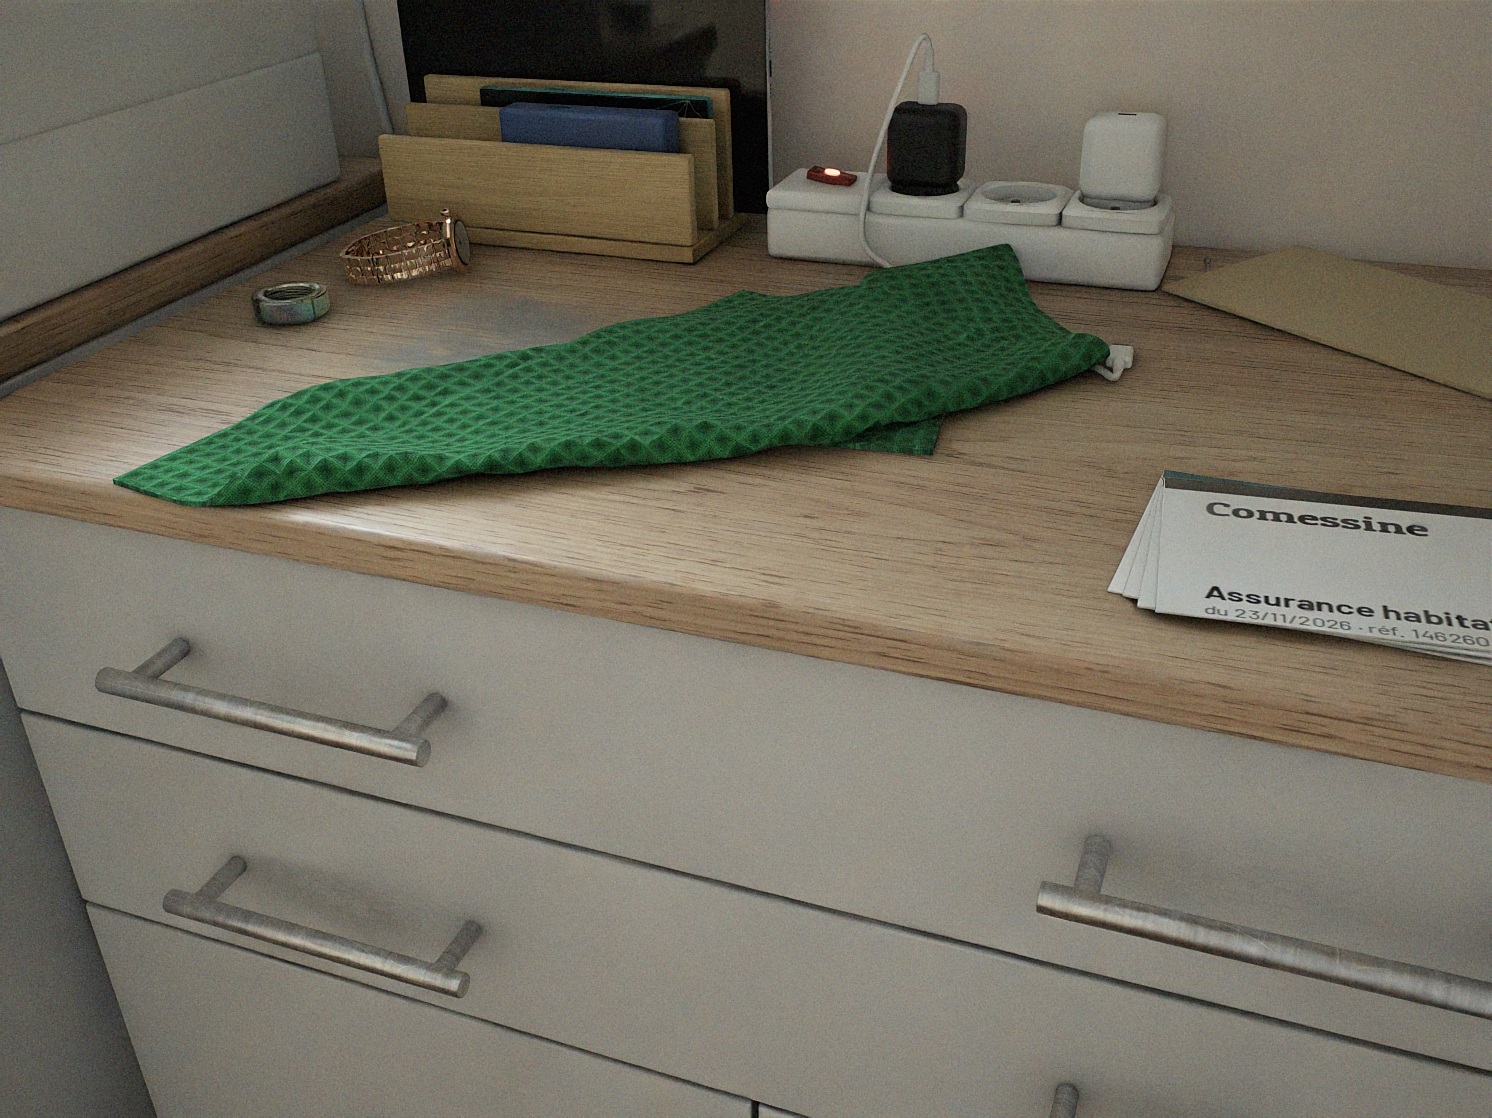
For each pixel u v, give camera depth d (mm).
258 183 831
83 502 574
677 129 788
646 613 494
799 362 640
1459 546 483
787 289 754
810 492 544
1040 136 819
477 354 681
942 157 751
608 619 517
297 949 623
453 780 590
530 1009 644
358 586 556
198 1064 776
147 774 666
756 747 520
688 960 589
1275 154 778
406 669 569
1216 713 430
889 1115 589
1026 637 450
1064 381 632
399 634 561
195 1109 800
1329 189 777
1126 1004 513
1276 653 438
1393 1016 473
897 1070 574
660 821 557
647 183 782
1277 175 783
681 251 794
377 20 940
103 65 712
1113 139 715
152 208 758
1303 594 459
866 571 489
